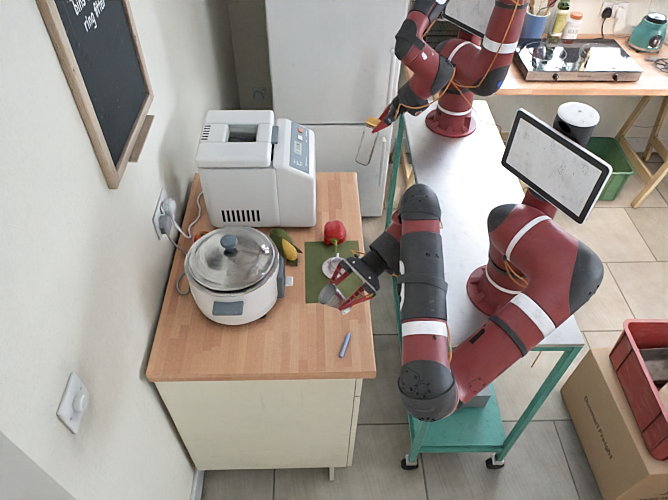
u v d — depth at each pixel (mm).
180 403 1496
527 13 2722
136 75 1305
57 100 922
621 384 1924
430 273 1008
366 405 2243
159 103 1535
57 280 917
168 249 1618
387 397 2271
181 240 1664
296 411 1555
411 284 1009
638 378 1807
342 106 2464
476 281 1485
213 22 2378
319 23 2166
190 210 1763
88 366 1039
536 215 1153
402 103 1596
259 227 1711
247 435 1676
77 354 991
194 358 1365
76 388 966
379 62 2304
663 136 3498
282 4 2104
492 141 2007
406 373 962
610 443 1925
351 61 2296
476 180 1838
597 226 3051
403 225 1077
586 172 1050
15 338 786
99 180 1101
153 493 1443
